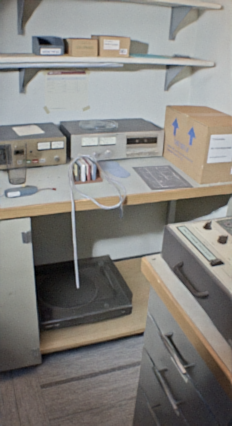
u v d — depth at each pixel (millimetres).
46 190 1392
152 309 1075
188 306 871
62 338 1734
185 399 931
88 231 2219
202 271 833
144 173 1588
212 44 1776
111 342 1892
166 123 1725
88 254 2293
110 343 1885
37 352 1612
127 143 1696
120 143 1671
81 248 2256
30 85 1737
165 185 1488
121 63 1621
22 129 1627
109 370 1732
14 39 1617
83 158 1487
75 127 1696
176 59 1684
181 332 917
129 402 1580
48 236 2141
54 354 1797
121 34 1771
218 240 920
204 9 1790
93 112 1906
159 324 1039
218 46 1734
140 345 1884
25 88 1735
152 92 1966
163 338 934
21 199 1316
